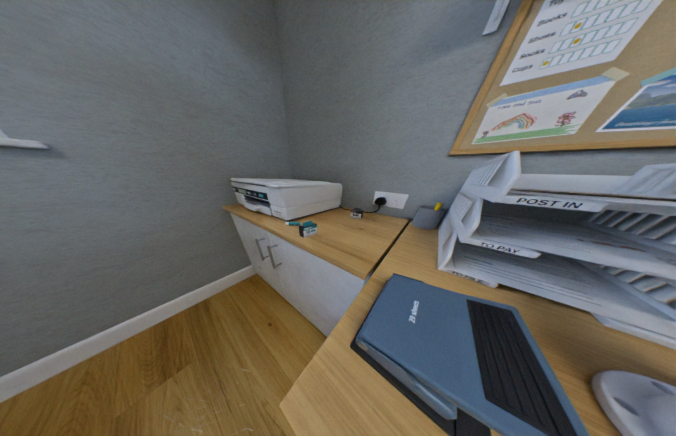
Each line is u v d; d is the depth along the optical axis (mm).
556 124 299
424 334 112
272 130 729
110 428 385
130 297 557
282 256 500
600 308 176
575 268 258
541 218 351
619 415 96
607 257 165
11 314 387
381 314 134
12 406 413
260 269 817
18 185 334
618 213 261
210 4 442
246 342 594
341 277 322
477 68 336
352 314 166
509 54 299
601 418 99
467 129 375
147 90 415
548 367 83
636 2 219
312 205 530
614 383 112
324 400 102
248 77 577
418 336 111
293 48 579
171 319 671
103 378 475
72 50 324
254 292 843
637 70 237
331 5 449
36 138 330
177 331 623
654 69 230
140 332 613
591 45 249
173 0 394
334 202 645
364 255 293
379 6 389
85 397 435
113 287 512
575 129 289
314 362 122
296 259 435
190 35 436
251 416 414
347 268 262
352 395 105
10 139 299
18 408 410
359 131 559
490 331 106
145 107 424
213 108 534
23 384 437
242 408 428
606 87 256
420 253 311
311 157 766
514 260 277
